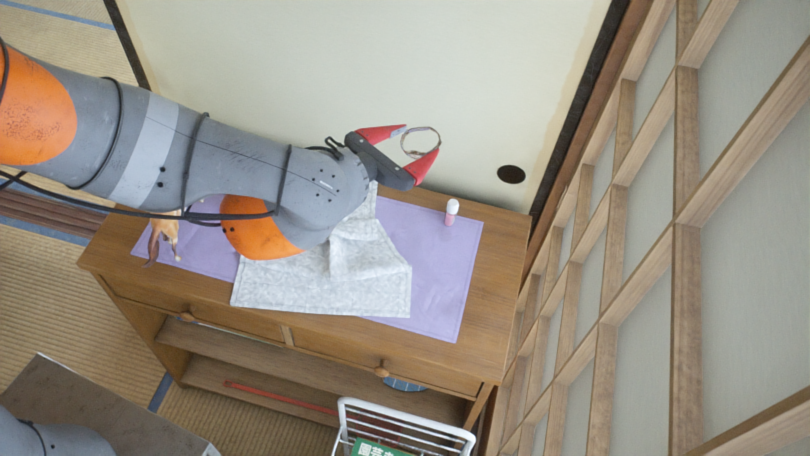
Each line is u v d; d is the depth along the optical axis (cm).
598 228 92.6
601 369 68.2
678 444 42.8
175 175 66.9
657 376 55.2
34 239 212.8
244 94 131.6
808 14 43.8
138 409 106.0
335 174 76.4
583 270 99.8
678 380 45.5
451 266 125.7
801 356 34.2
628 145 88.0
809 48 37.7
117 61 265.9
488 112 116.8
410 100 119.8
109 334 194.6
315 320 117.2
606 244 78.0
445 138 125.9
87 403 106.1
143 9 119.2
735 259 45.5
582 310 93.0
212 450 105.7
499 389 154.3
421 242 128.6
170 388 185.9
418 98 118.8
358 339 115.4
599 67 101.6
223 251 124.6
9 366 186.9
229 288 120.0
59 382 107.9
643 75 92.3
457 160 130.5
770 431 32.4
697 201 51.1
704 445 37.8
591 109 107.3
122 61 266.1
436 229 130.7
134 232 126.1
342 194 76.7
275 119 135.7
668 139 70.7
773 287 39.1
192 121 69.1
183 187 67.4
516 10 97.3
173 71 131.8
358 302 119.3
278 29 114.0
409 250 127.3
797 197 39.0
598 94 104.3
